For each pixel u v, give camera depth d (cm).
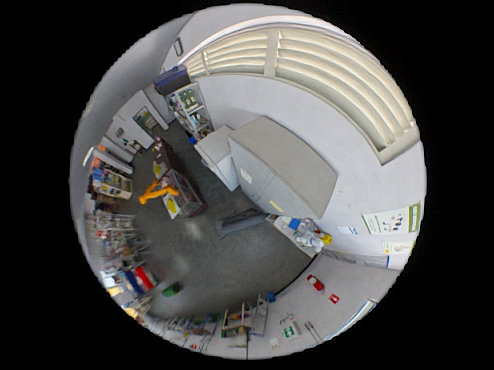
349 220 50.6
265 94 44.6
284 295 100.4
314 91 24.1
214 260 165.7
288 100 38.2
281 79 29.2
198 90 79.2
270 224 200.9
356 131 18.9
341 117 21.8
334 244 98.9
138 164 271.6
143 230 167.9
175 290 84.4
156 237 168.9
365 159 21.1
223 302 104.8
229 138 52.8
